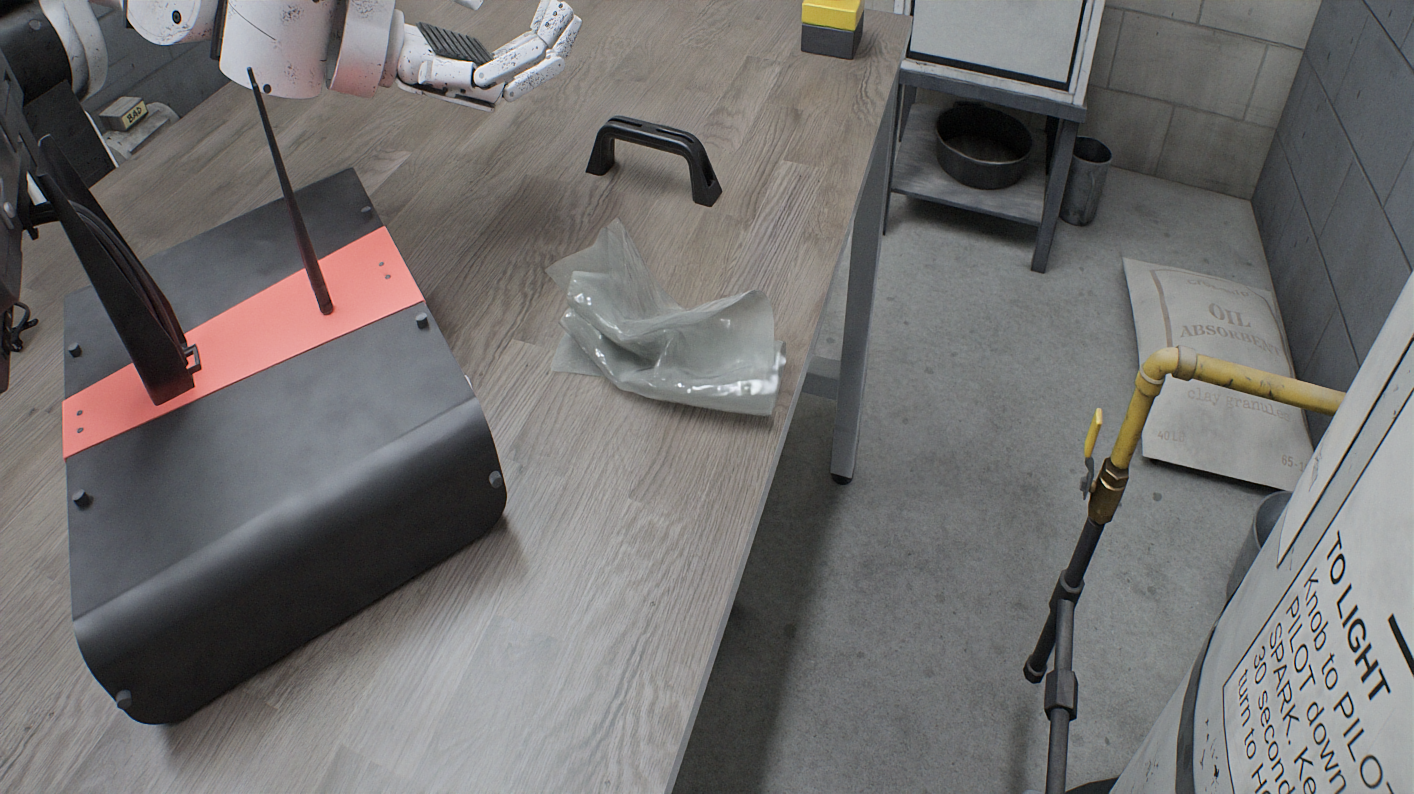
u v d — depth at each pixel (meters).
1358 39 1.637
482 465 0.487
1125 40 2.110
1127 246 2.056
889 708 1.248
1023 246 2.049
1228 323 1.655
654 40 1.014
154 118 2.175
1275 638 0.441
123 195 0.803
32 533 0.509
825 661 1.304
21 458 0.555
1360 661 0.355
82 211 0.422
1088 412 1.665
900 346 1.800
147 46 2.325
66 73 0.859
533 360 0.627
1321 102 1.797
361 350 0.514
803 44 0.983
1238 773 0.454
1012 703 1.247
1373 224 1.471
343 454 0.455
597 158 0.792
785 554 1.443
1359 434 0.399
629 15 1.070
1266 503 1.304
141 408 0.476
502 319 0.659
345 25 0.546
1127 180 2.272
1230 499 1.505
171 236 0.749
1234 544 1.434
